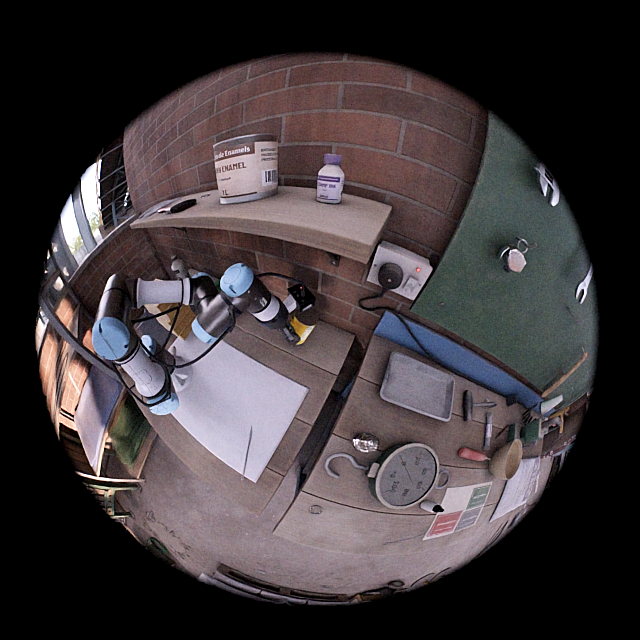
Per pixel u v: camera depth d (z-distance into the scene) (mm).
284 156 244
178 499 560
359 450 327
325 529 220
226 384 485
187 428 382
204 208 220
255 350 564
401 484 267
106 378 494
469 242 207
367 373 481
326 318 635
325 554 452
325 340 605
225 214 185
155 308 411
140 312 969
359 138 171
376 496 254
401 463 300
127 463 486
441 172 158
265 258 529
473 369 438
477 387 452
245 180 188
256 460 367
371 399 438
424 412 387
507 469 188
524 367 272
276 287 624
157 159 237
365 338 621
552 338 149
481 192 126
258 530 571
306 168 259
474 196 140
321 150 215
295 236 172
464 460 304
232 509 654
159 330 567
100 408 369
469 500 198
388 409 422
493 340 307
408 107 72
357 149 192
